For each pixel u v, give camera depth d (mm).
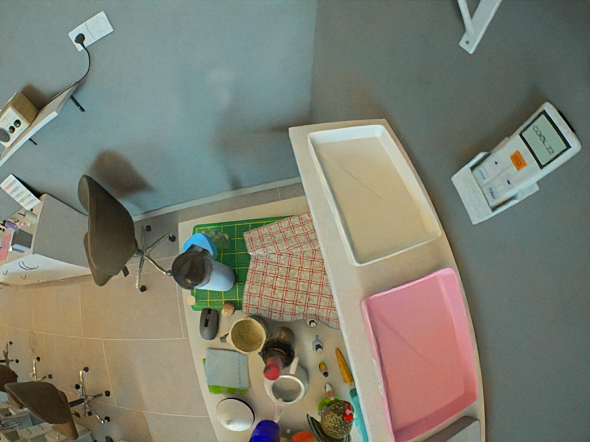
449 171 251
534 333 122
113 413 797
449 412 163
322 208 295
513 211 157
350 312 242
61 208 863
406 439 149
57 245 791
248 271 609
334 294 258
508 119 135
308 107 943
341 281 257
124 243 819
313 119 930
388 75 316
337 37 442
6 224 512
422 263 267
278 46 609
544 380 88
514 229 158
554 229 107
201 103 756
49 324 978
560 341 85
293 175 1511
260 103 854
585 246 72
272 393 417
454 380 194
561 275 98
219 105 798
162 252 1370
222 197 1527
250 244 624
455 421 168
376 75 352
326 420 364
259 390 477
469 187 194
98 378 903
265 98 834
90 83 432
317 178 314
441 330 226
